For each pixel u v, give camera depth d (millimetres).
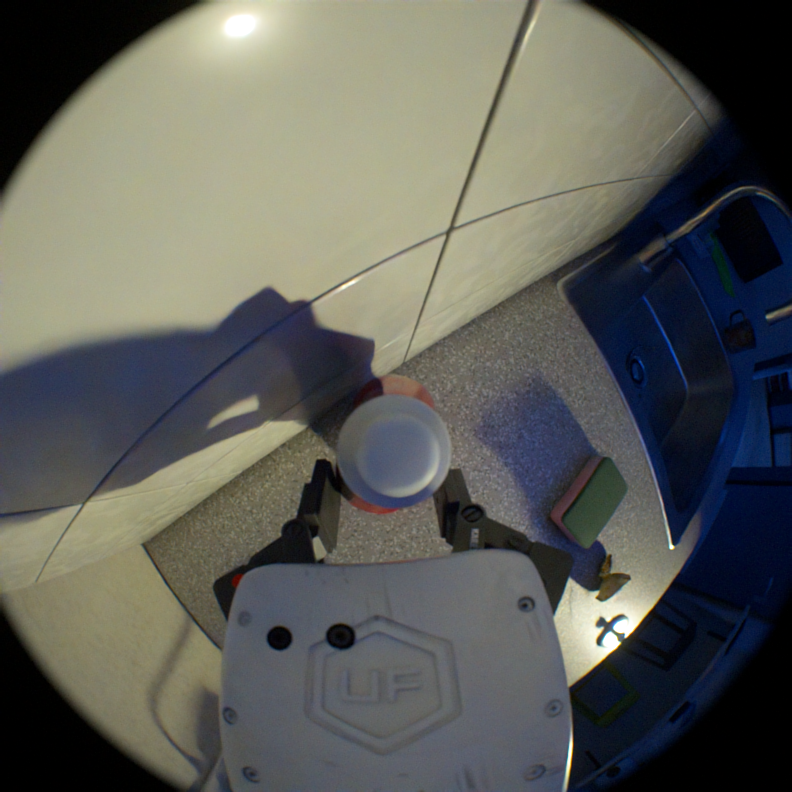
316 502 120
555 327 310
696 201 464
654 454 297
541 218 123
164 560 247
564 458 291
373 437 60
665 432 487
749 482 837
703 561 846
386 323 150
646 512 288
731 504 914
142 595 195
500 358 300
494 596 65
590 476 265
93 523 90
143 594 198
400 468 60
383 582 73
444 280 139
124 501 105
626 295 326
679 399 502
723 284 388
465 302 210
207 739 88
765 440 1439
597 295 320
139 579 209
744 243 319
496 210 93
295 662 50
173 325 51
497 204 88
